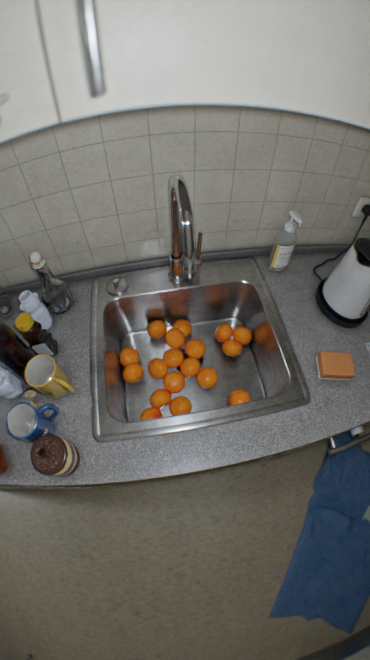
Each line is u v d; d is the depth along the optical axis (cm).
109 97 17.6
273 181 60.7
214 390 78.4
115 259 76.4
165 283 76.8
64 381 53.6
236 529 114.5
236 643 77.8
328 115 20.4
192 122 45.4
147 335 88.1
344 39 11.8
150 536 113.3
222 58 15.4
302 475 127.0
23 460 51.8
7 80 12.9
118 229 67.4
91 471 51.5
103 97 17.4
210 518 118.1
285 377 64.0
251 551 107.7
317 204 68.1
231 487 126.2
